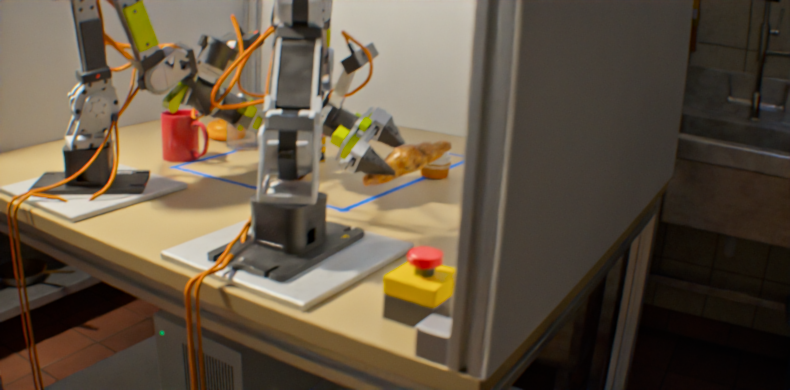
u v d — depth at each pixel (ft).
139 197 3.829
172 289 3.090
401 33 5.988
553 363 6.815
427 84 5.969
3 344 7.407
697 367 7.794
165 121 4.623
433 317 2.443
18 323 7.907
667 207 6.444
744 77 7.439
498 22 2.005
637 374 7.651
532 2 1.991
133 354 6.072
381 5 6.028
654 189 4.405
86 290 8.972
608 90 2.913
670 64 4.168
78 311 8.379
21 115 4.859
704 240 8.173
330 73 4.153
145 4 5.666
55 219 3.495
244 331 2.905
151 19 5.759
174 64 3.966
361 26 6.183
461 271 2.226
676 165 6.297
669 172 4.862
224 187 4.198
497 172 2.084
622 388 5.418
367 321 2.647
